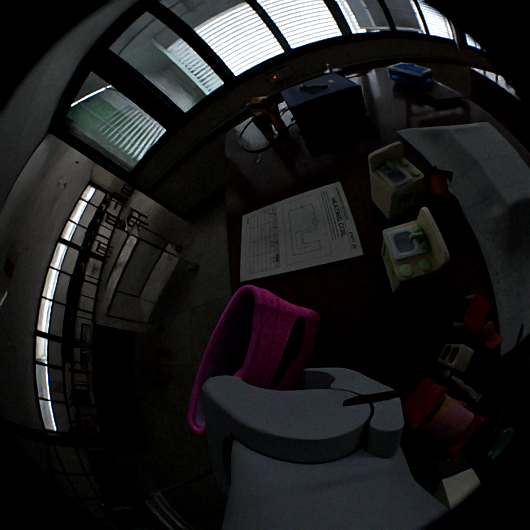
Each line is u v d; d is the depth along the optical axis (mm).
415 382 202
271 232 461
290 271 398
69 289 3785
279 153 570
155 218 3368
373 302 293
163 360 1830
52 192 2322
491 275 164
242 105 1302
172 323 1935
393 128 370
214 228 2086
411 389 200
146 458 1446
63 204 3377
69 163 2620
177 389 1579
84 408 2619
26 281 1814
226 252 1838
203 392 80
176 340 1811
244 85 1117
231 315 171
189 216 2498
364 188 370
